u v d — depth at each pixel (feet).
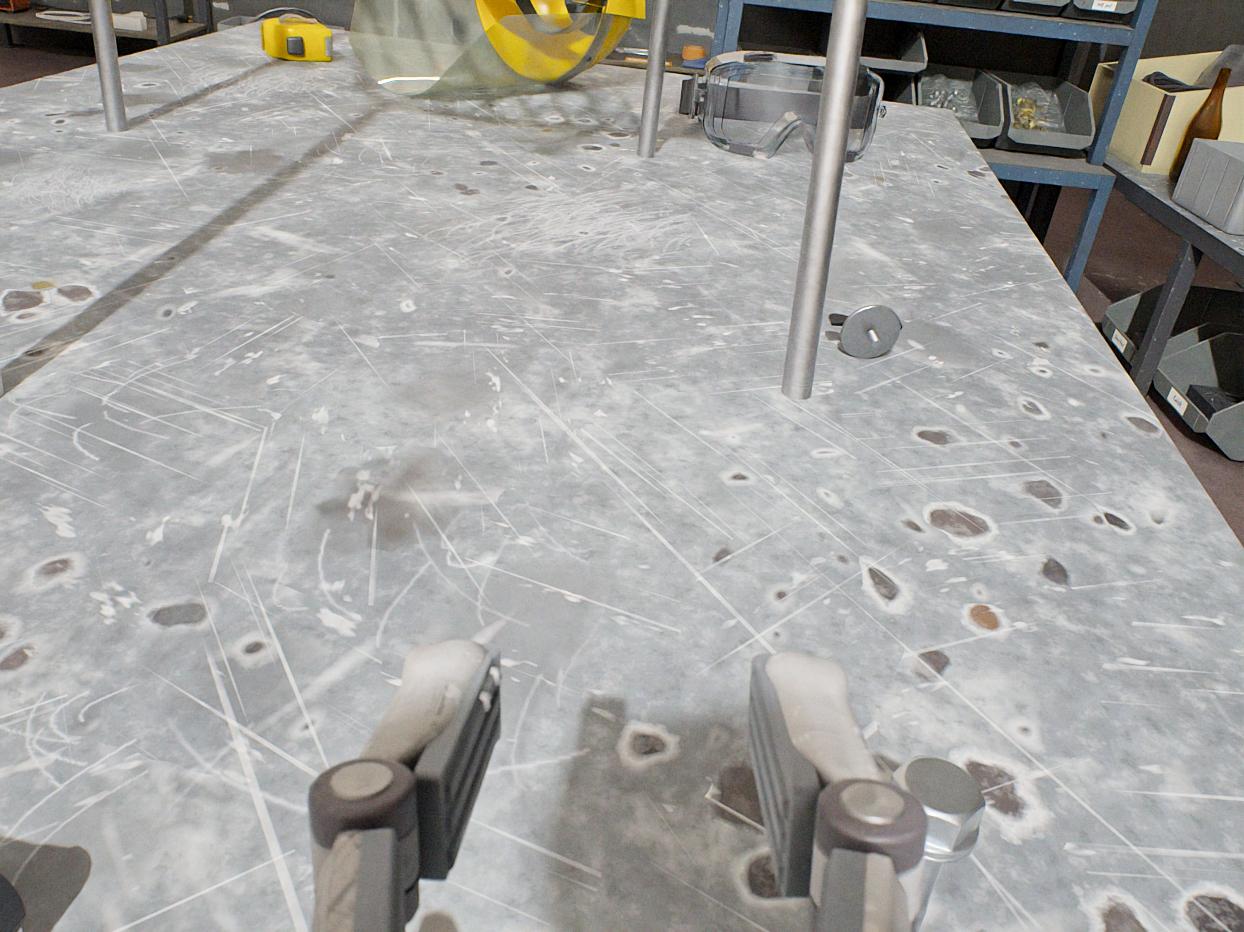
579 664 1.129
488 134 3.166
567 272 2.186
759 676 0.480
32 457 1.378
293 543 1.269
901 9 8.592
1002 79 9.858
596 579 1.266
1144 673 1.211
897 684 1.152
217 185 2.469
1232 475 7.478
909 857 0.357
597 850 0.920
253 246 2.139
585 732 1.043
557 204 2.604
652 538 1.354
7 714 0.990
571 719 1.056
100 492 1.323
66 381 1.566
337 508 1.344
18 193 2.281
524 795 0.966
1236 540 1.495
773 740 0.429
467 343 1.827
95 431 1.450
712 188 2.878
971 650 1.217
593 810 0.958
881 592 1.300
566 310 2.004
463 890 0.872
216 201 2.365
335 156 2.787
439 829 0.398
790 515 1.436
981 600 1.306
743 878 0.909
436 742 0.414
